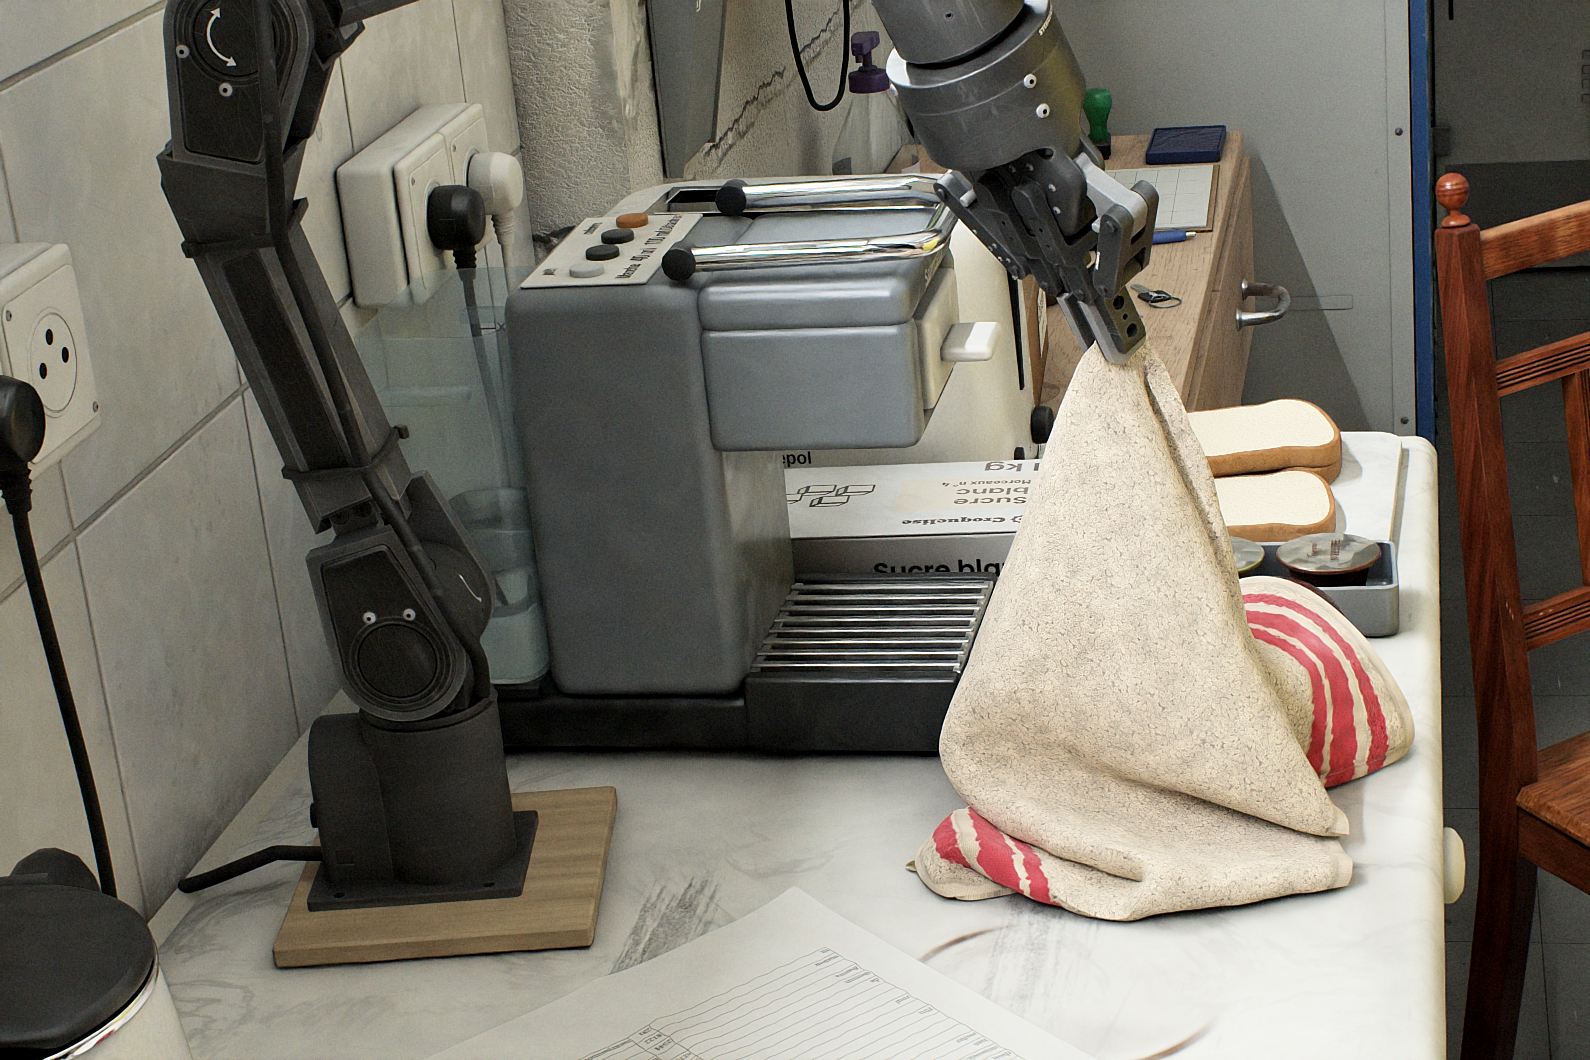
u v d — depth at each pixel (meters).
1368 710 1.392
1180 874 1.280
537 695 1.490
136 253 1.357
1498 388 2.219
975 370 1.709
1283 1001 1.215
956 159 1.232
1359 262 2.910
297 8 1.197
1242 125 2.883
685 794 1.453
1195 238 2.488
